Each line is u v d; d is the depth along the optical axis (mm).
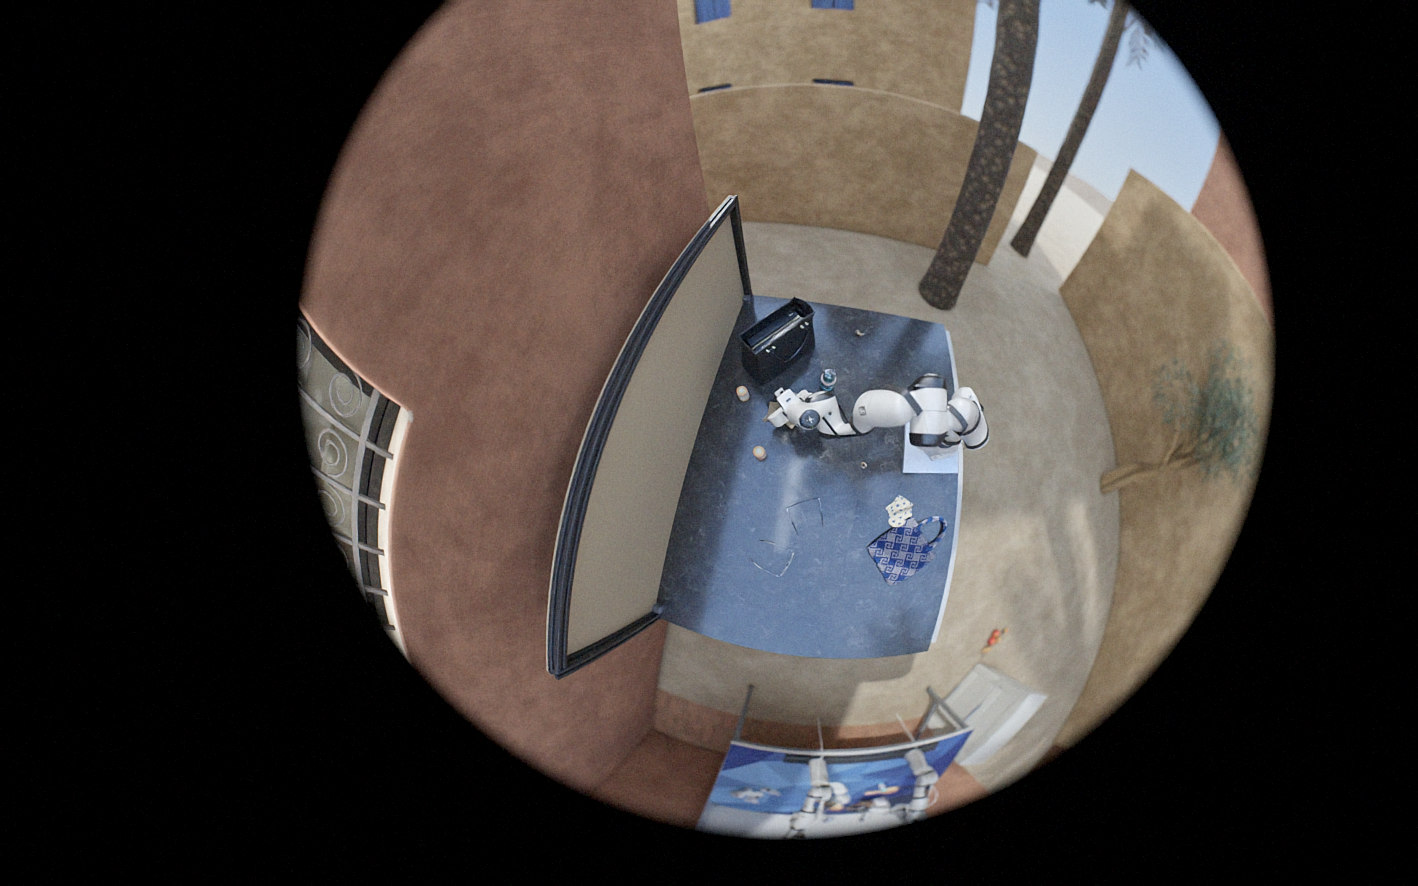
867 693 652
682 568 797
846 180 2954
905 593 698
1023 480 1582
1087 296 2321
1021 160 1738
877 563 794
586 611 307
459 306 225
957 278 2376
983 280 3105
